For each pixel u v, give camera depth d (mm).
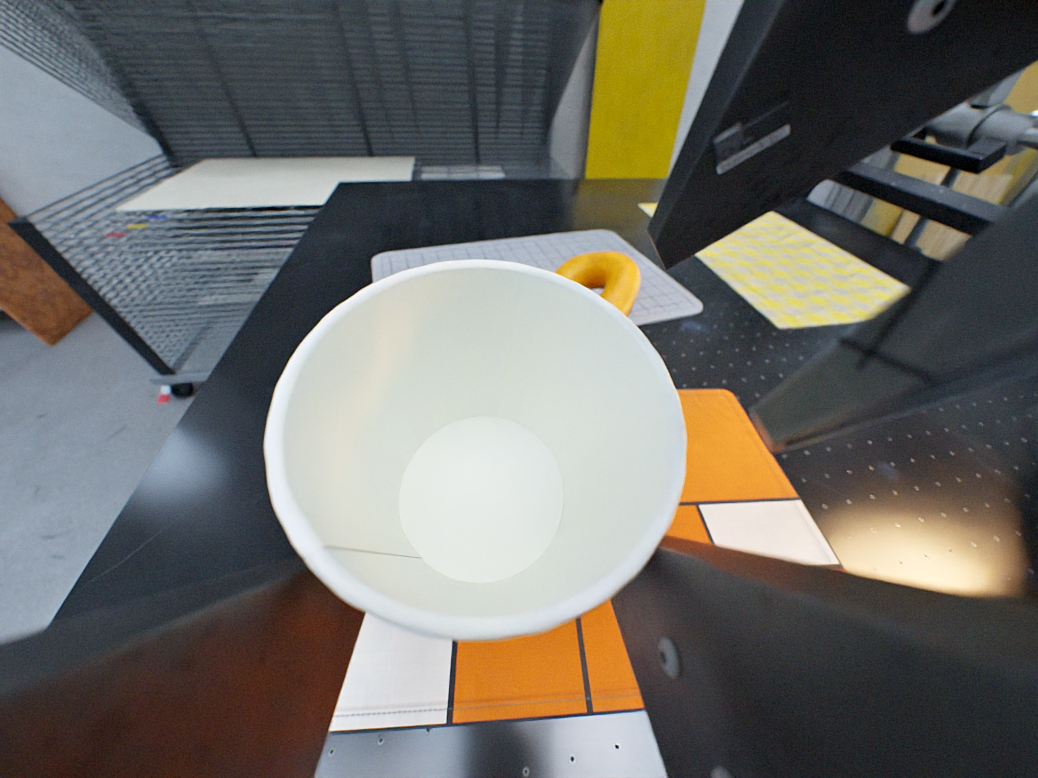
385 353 110
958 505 287
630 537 75
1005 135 620
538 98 1565
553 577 92
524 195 804
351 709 185
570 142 1771
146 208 990
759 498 282
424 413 152
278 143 1510
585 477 138
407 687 192
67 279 1022
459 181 861
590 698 192
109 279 1045
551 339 125
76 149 1441
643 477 91
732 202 76
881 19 54
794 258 620
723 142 66
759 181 73
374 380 112
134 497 264
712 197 75
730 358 412
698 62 1621
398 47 1106
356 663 198
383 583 67
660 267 573
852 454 320
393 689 191
